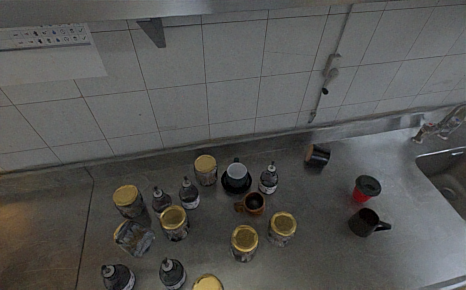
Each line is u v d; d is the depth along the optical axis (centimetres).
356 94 107.1
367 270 83.2
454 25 91.1
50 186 101.2
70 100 79.2
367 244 88.9
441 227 93.7
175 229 80.7
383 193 102.9
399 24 85.5
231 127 105.0
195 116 95.9
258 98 96.3
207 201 98.9
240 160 112.9
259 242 88.6
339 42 84.1
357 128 119.1
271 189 97.8
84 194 99.9
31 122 82.0
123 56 72.6
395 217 96.0
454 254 87.2
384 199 101.1
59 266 82.1
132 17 34.8
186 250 86.3
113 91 80.2
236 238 78.4
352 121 117.0
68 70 71.7
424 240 90.3
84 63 71.2
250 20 73.1
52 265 82.3
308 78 94.4
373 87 106.2
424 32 90.5
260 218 94.6
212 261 84.1
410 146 120.6
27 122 81.7
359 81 101.6
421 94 117.2
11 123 80.6
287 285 79.8
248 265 83.5
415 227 93.5
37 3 31.2
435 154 119.2
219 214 95.4
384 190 103.9
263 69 86.8
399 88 110.4
